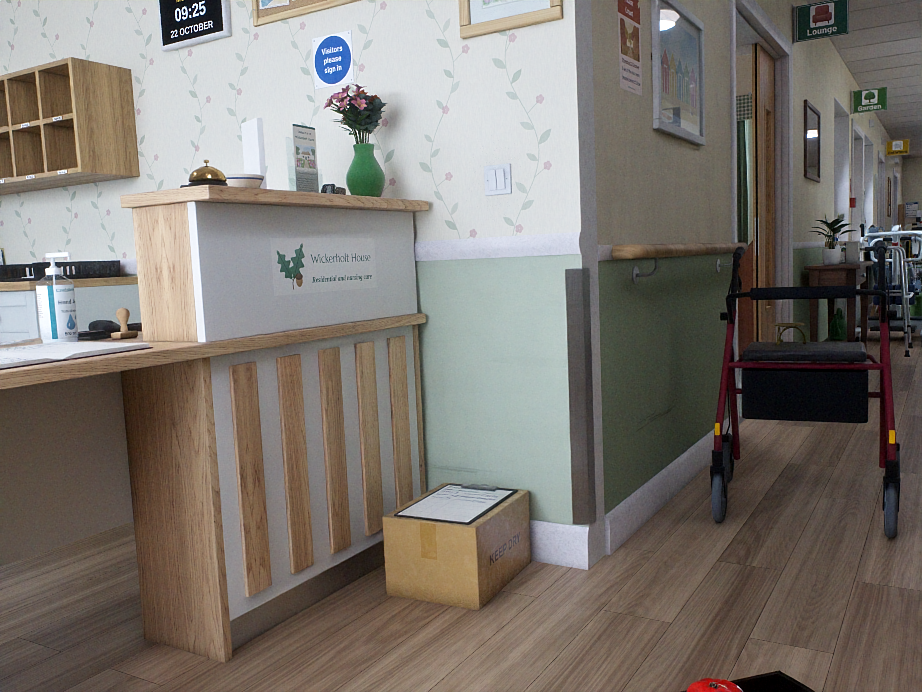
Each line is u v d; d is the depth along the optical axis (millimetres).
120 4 3103
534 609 2107
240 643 1971
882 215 12133
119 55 3138
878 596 2094
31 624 2150
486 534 2147
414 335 2537
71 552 2700
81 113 2939
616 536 2505
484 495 2358
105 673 1867
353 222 2269
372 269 2346
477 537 2098
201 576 1897
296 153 2263
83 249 3380
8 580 2473
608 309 2458
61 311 1909
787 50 4938
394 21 2497
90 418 1898
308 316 2116
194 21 2880
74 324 1942
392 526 2203
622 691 1694
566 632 1970
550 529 2406
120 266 3247
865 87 8822
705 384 3450
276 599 2075
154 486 1947
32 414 1778
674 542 2547
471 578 2111
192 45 2926
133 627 2104
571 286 2298
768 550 2446
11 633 2100
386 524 2211
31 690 1805
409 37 2476
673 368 3047
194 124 2976
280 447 2036
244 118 2850
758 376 2705
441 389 2560
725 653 1834
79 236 3383
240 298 1913
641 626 1985
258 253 1960
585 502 2351
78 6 3226
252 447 1937
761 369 2904
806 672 1737
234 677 1823
